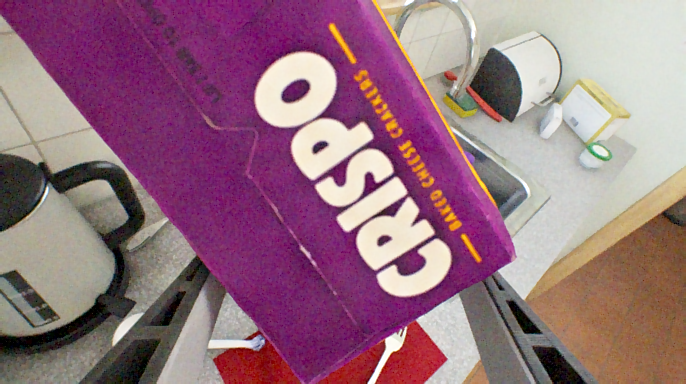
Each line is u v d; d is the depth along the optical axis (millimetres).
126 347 68
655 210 1210
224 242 77
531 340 77
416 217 77
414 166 74
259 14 67
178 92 71
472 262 79
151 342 71
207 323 86
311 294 81
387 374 533
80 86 70
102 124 71
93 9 67
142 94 71
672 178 1140
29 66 426
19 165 380
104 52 69
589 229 1408
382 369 536
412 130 73
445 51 1137
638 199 1243
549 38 1234
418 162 74
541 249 774
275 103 71
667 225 2426
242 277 79
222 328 526
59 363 456
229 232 77
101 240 492
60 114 484
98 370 63
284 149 73
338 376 517
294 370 85
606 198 1316
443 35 1059
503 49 1059
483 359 89
